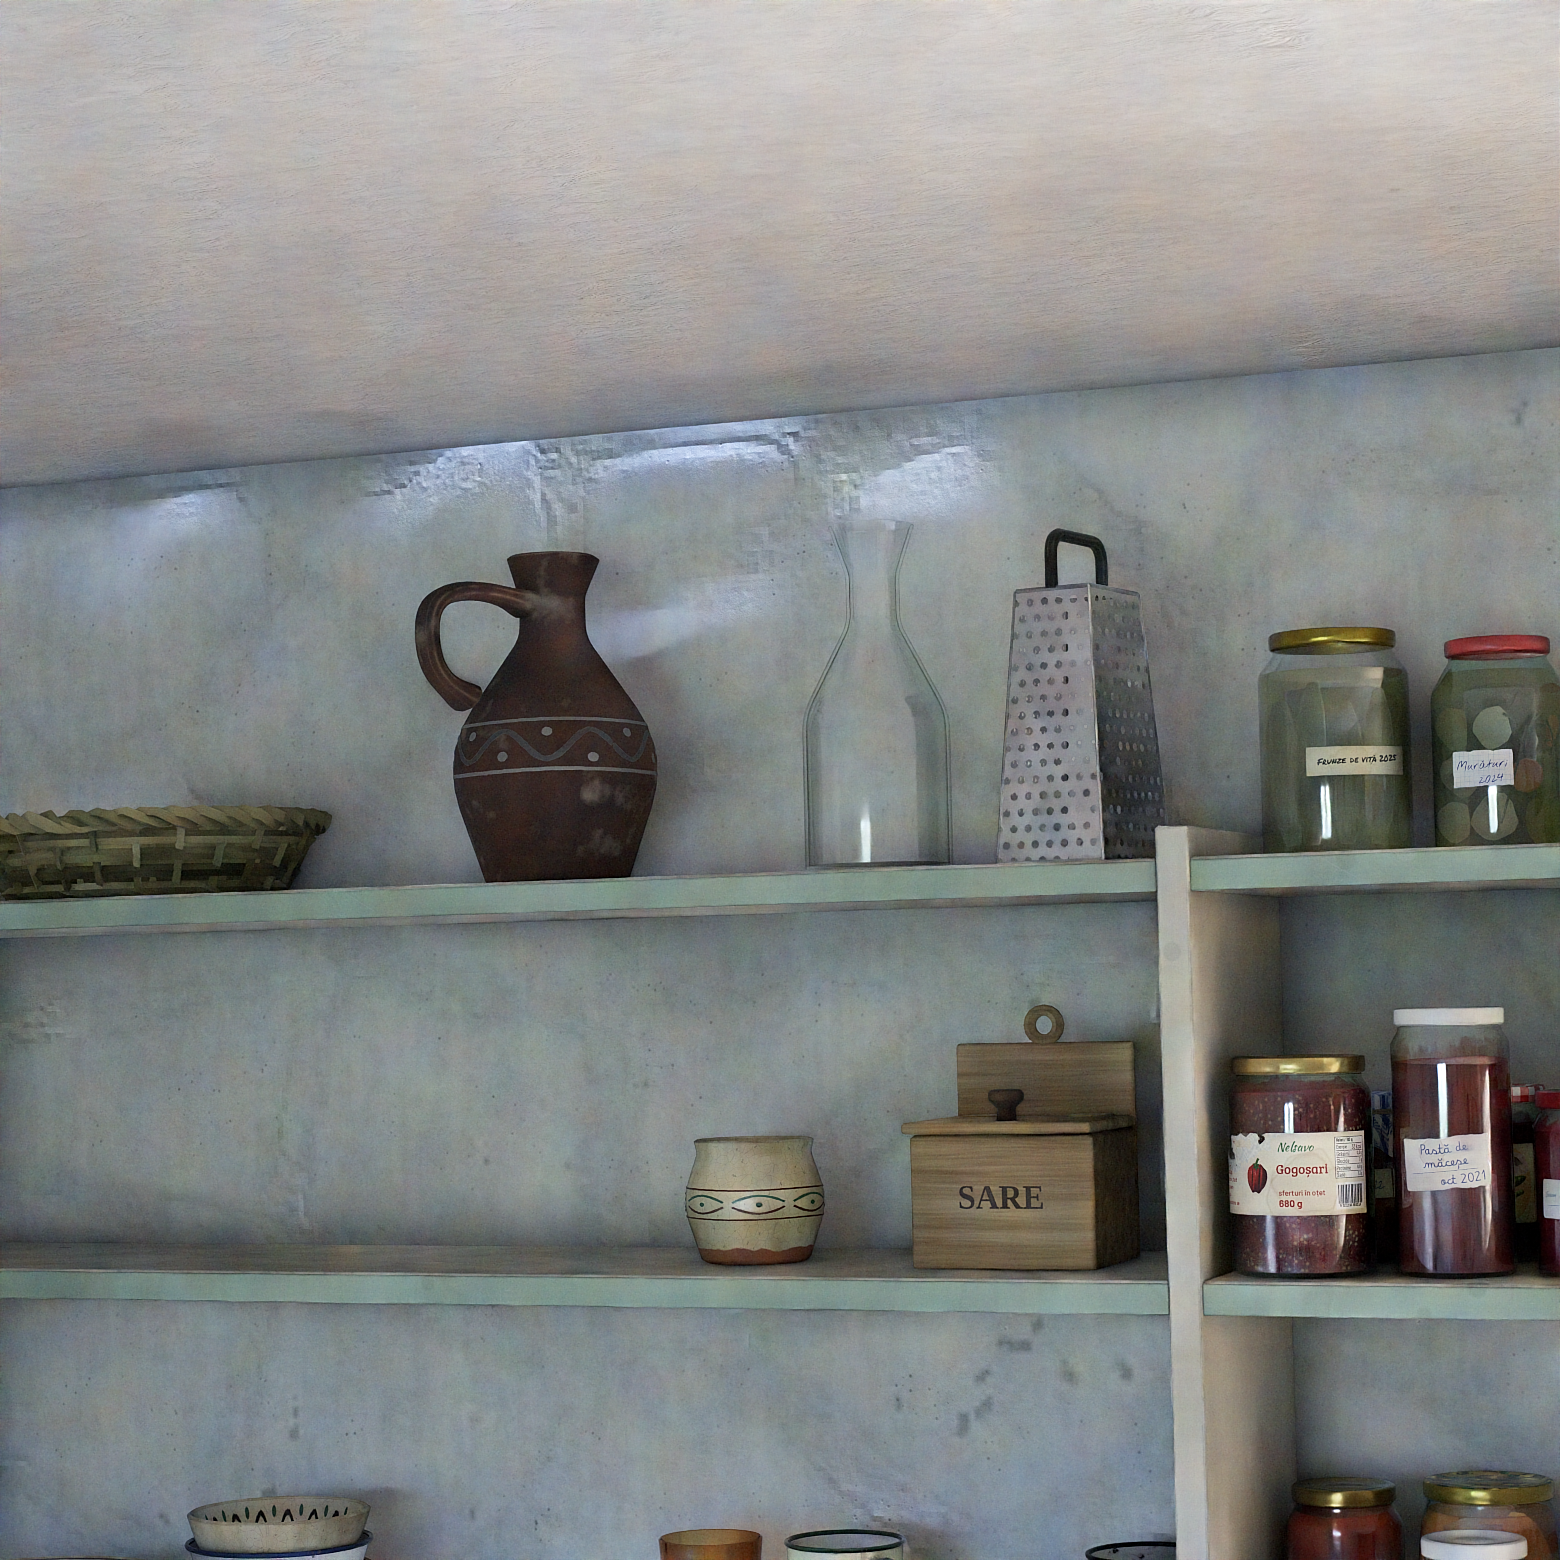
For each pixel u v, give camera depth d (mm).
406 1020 2664
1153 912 2443
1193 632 2442
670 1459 2562
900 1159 2506
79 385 2365
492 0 1475
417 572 2677
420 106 1647
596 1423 2589
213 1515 2573
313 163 1754
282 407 2471
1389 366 2394
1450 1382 2348
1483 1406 2339
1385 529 2391
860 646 2534
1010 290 2115
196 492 2762
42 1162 2786
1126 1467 2432
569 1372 2599
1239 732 2424
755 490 2574
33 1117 2790
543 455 2644
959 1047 2414
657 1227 2575
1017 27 1535
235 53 1548
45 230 1891
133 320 2145
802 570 2558
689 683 2583
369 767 2686
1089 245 1991
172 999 2747
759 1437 2538
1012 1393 2464
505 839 2432
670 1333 2570
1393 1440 2357
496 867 2446
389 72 1586
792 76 1609
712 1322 2558
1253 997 2321
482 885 2375
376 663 2689
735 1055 2557
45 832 2526
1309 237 1983
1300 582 2412
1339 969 2388
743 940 2559
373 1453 2657
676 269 2031
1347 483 2405
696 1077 2567
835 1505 2513
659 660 2594
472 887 2376
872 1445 2504
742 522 2578
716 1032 2564
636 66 1585
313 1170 2691
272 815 2528
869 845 2524
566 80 1606
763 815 2556
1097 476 2472
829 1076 2528
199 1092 2731
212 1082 2727
